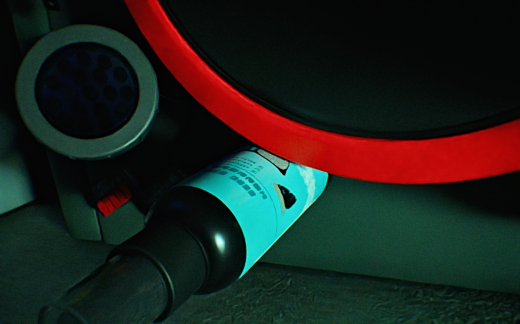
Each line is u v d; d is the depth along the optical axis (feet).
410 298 0.758
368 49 0.533
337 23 0.539
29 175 1.463
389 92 0.538
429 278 0.763
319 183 0.719
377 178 0.583
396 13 0.509
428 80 0.516
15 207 1.426
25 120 0.667
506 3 0.462
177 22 0.631
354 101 0.558
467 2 0.477
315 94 0.577
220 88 0.630
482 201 0.690
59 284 0.959
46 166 1.514
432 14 0.494
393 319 0.714
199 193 0.528
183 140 0.894
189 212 0.512
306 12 0.551
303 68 0.573
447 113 0.518
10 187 1.410
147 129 0.705
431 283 0.790
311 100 0.581
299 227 0.840
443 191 0.710
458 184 0.698
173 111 0.838
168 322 0.783
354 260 0.813
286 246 0.865
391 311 0.733
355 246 0.803
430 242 0.744
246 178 0.579
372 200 0.764
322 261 0.841
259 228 0.555
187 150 0.897
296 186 0.647
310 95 0.580
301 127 0.597
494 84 0.489
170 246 0.475
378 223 0.772
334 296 0.790
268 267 0.908
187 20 0.623
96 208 1.060
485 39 0.480
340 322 0.724
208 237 0.506
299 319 0.744
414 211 0.739
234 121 0.644
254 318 0.762
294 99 0.591
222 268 0.517
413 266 0.769
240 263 0.531
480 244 0.711
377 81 0.540
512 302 0.715
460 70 0.499
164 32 0.643
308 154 0.610
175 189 0.543
